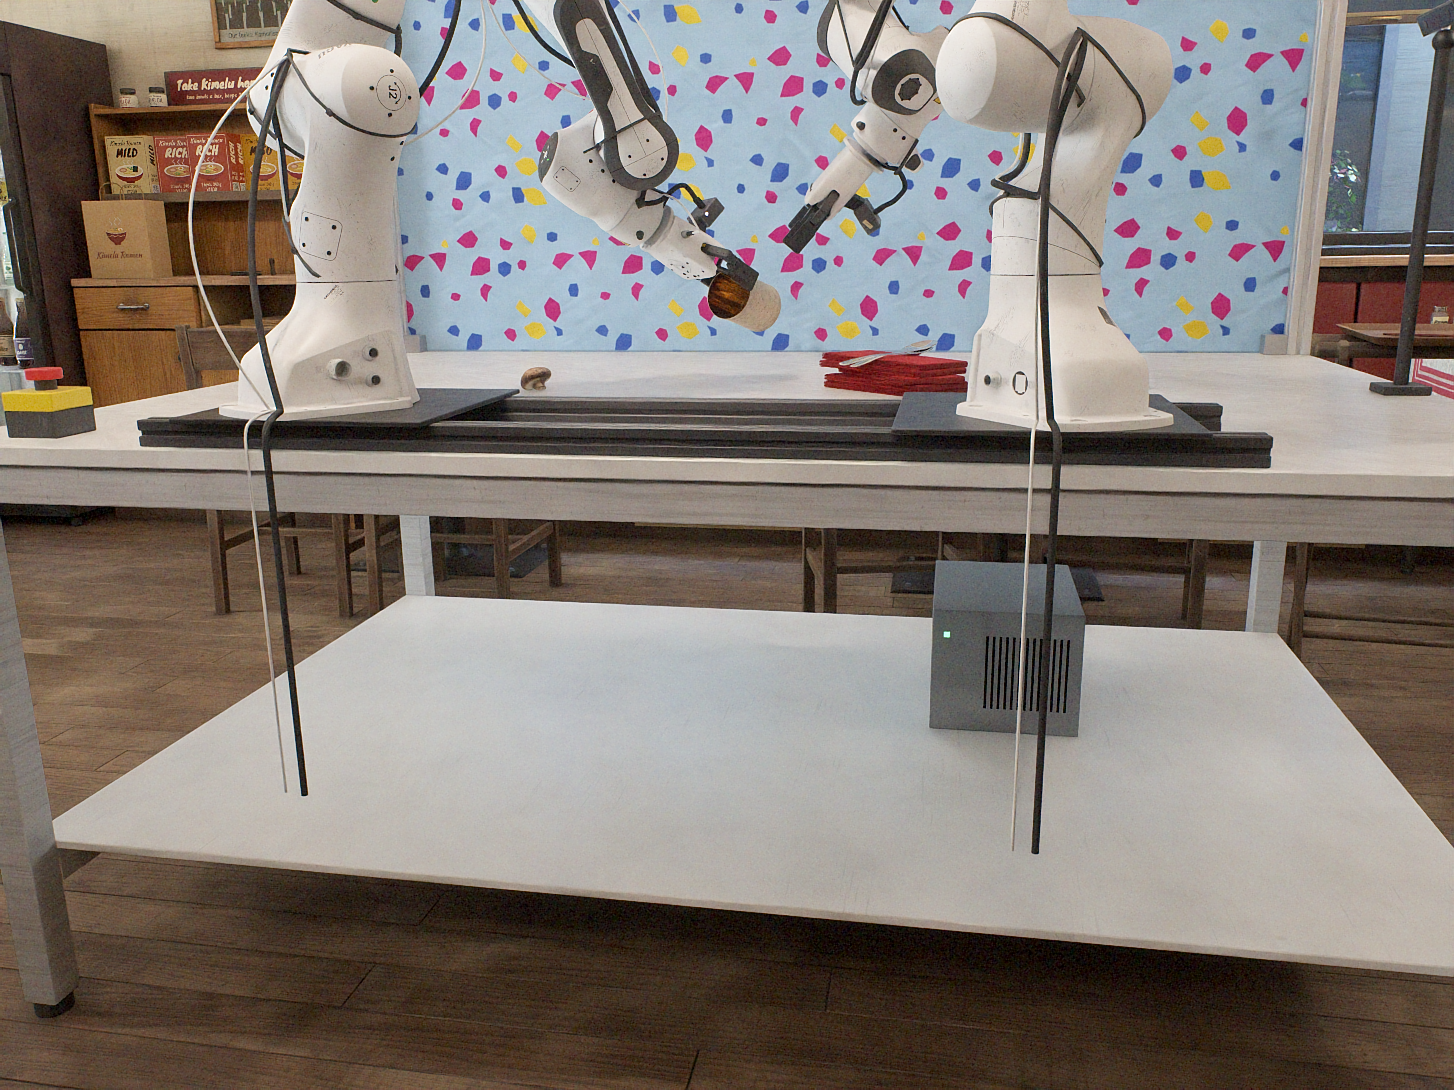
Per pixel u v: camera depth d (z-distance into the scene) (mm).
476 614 2463
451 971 1641
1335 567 3585
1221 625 3062
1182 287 2207
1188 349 2232
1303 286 2140
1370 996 1556
